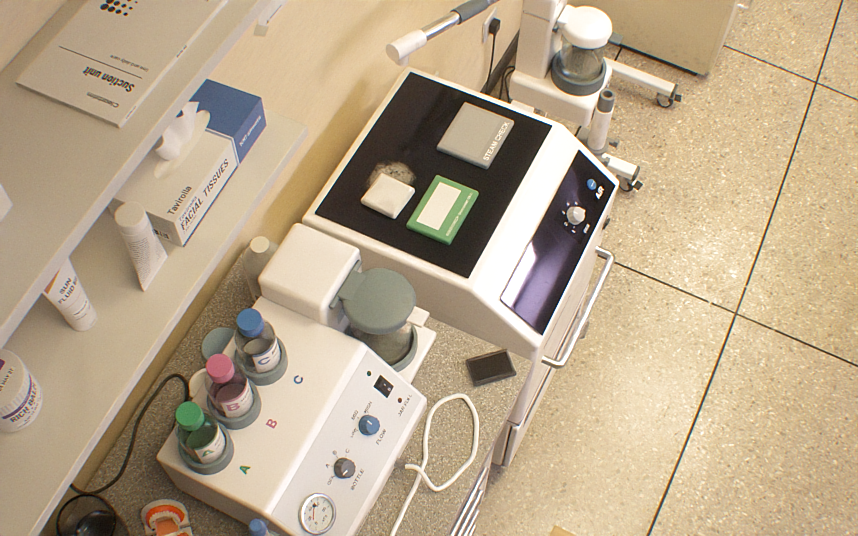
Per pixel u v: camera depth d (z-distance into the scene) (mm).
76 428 1167
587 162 2023
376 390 1611
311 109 1944
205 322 1801
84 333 1230
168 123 1039
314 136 2018
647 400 2686
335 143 2144
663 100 3153
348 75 2048
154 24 1078
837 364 2743
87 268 1277
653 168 3070
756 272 2890
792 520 2517
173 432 1522
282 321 1619
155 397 1727
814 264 2907
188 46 1072
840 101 3229
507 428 2275
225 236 1303
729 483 2569
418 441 1695
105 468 1659
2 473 1136
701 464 2596
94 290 1261
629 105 3193
